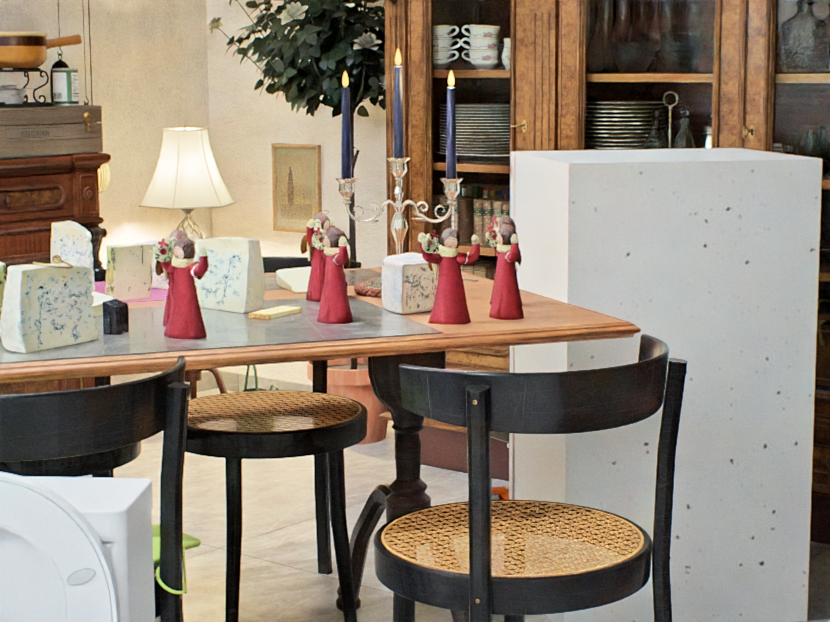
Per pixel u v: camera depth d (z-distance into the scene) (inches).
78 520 72.44
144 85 224.14
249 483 185.44
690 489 135.25
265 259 146.78
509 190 191.95
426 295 115.93
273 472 190.38
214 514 172.75
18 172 184.29
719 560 136.68
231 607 133.60
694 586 136.62
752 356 134.49
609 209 130.39
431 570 95.47
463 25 198.37
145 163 225.57
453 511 109.23
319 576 151.69
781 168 132.51
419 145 187.78
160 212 228.57
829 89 172.98
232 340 104.13
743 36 159.43
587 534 102.82
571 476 133.18
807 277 134.33
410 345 105.30
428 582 95.60
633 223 130.93
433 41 188.62
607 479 133.79
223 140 232.92
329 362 211.07
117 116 220.90
